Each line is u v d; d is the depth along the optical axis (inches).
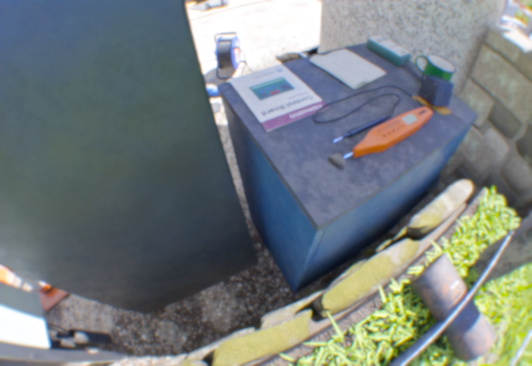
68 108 9.32
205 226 24.13
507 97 22.35
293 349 17.55
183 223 21.83
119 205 16.03
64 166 11.31
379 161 16.59
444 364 13.81
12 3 4.22
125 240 19.29
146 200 17.18
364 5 29.56
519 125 22.30
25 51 6.05
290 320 19.20
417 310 16.55
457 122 18.52
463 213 22.34
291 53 83.11
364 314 18.11
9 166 8.78
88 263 18.80
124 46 8.93
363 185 15.61
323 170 16.50
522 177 24.03
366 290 19.90
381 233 37.85
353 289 20.02
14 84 6.59
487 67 23.51
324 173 16.36
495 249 14.70
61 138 10.11
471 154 33.36
